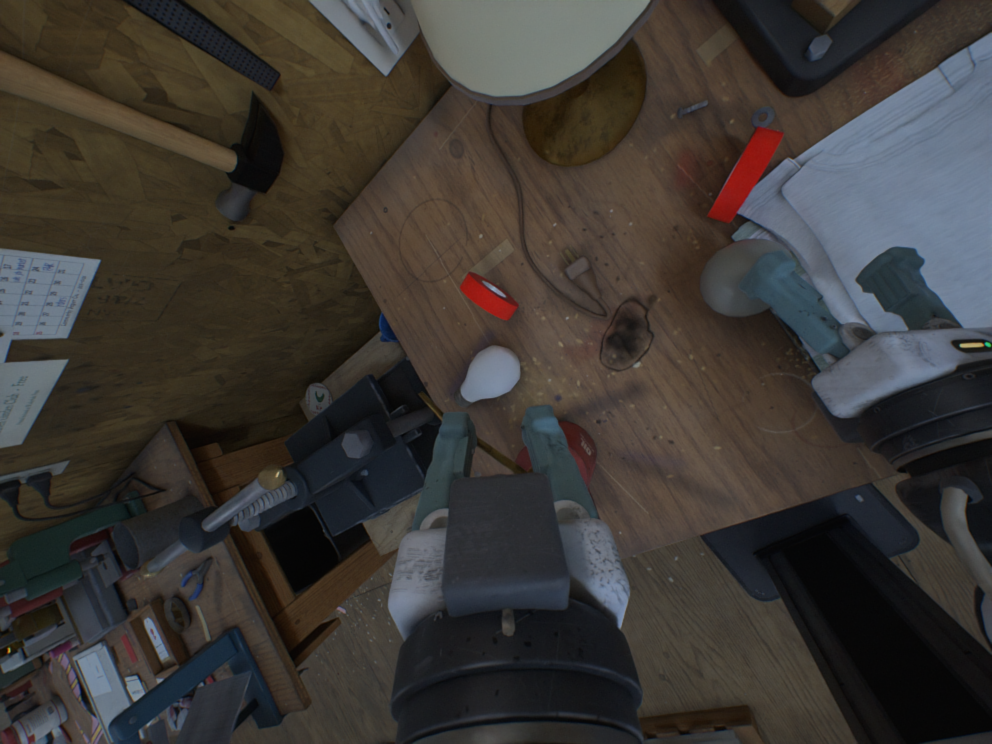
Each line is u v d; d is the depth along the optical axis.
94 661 1.159
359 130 0.406
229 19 0.267
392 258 0.479
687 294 0.345
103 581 0.934
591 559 0.105
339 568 0.974
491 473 0.463
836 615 0.668
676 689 1.305
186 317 0.529
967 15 0.252
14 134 0.261
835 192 0.277
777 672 1.162
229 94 0.309
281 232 0.480
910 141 0.267
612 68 0.325
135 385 0.612
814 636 0.668
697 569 1.218
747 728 1.151
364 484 0.731
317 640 0.847
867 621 0.625
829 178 0.281
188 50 0.270
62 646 1.050
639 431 0.381
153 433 0.810
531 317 0.412
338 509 0.774
